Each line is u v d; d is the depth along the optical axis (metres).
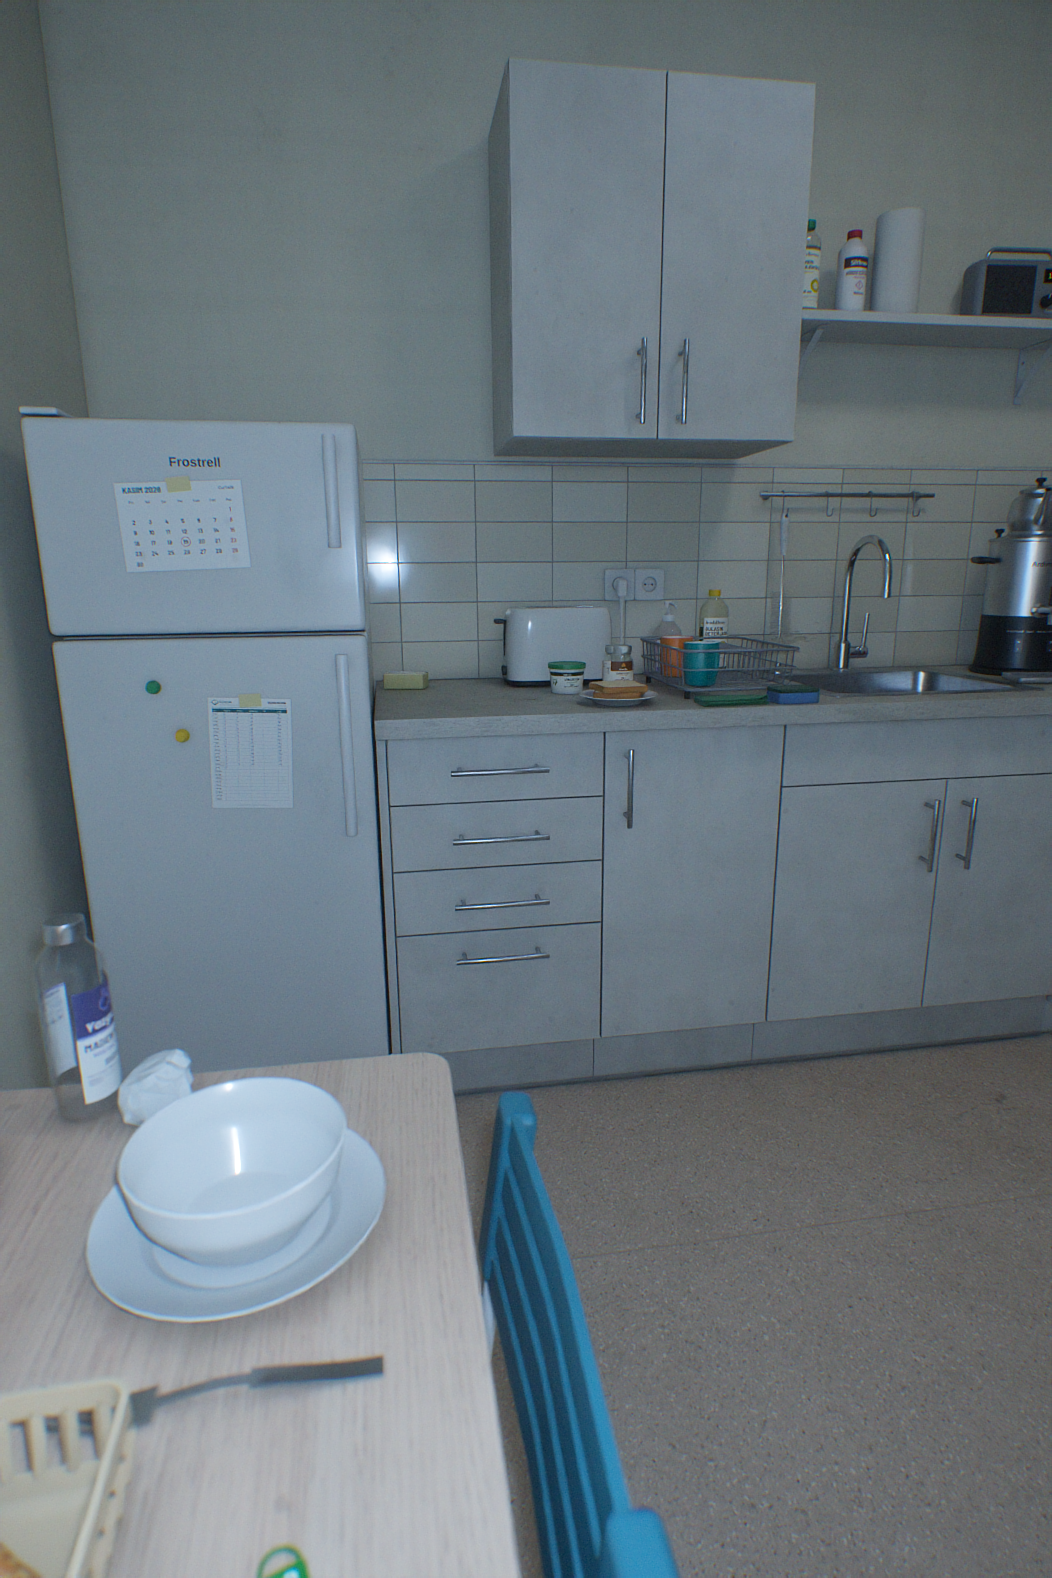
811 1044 2.150
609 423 1.891
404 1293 0.557
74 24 1.836
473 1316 0.540
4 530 1.534
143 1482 0.443
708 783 1.865
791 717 1.817
